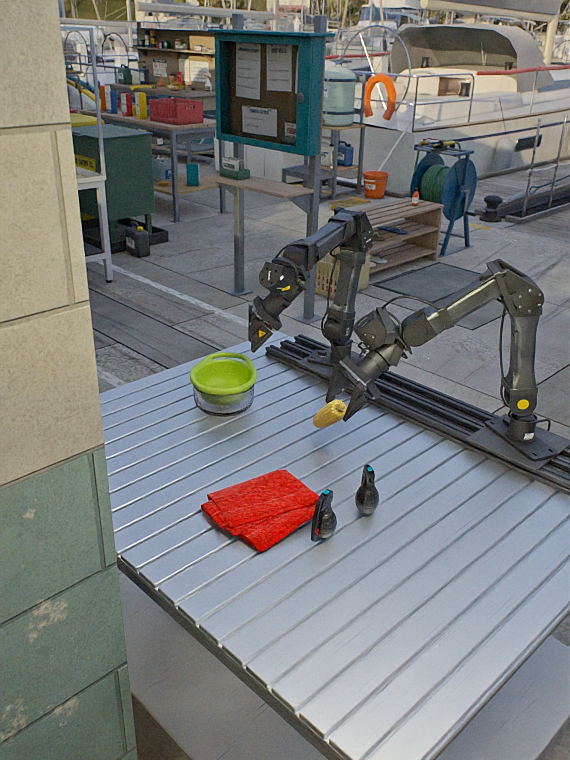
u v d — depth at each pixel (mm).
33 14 786
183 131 6330
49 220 880
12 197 838
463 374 3876
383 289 5077
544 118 10415
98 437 1048
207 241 6070
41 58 808
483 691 1132
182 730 1641
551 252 6001
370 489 1497
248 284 5111
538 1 12441
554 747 1884
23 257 872
